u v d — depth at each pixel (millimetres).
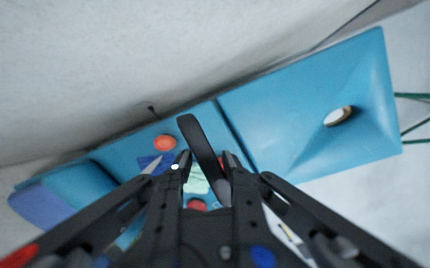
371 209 1253
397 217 1276
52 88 265
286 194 56
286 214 58
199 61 401
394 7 761
